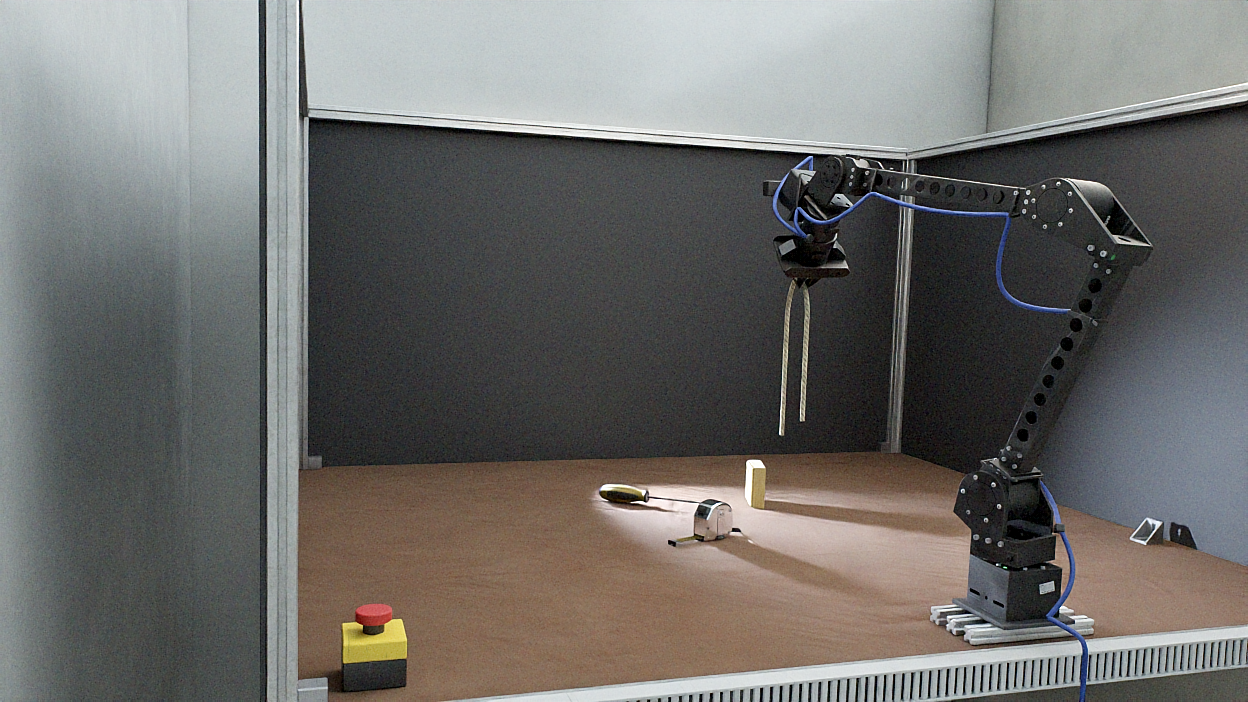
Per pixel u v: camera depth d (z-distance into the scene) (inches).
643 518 74.15
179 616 85.24
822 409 103.63
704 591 57.55
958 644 50.44
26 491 40.55
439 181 89.99
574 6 99.73
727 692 44.59
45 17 43.21
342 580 57.57
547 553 64.26
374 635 43.50
